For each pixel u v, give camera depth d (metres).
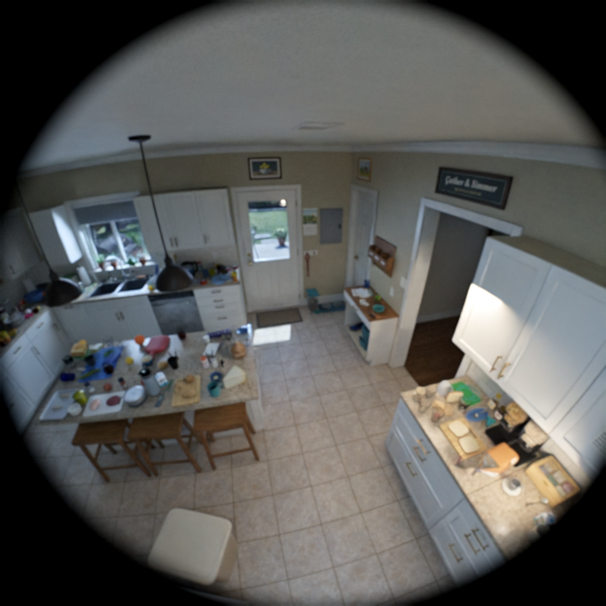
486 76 0.373
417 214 2.421
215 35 0.264
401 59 0.349
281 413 2.746
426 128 1.182
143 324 3.459
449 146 1.818
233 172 3.331
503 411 1.595
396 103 0.680
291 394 2.977
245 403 2.153
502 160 1.455
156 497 1.899
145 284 3.642
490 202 1.606
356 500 1.973
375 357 3.321
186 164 3.123
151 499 1.877
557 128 0.691
